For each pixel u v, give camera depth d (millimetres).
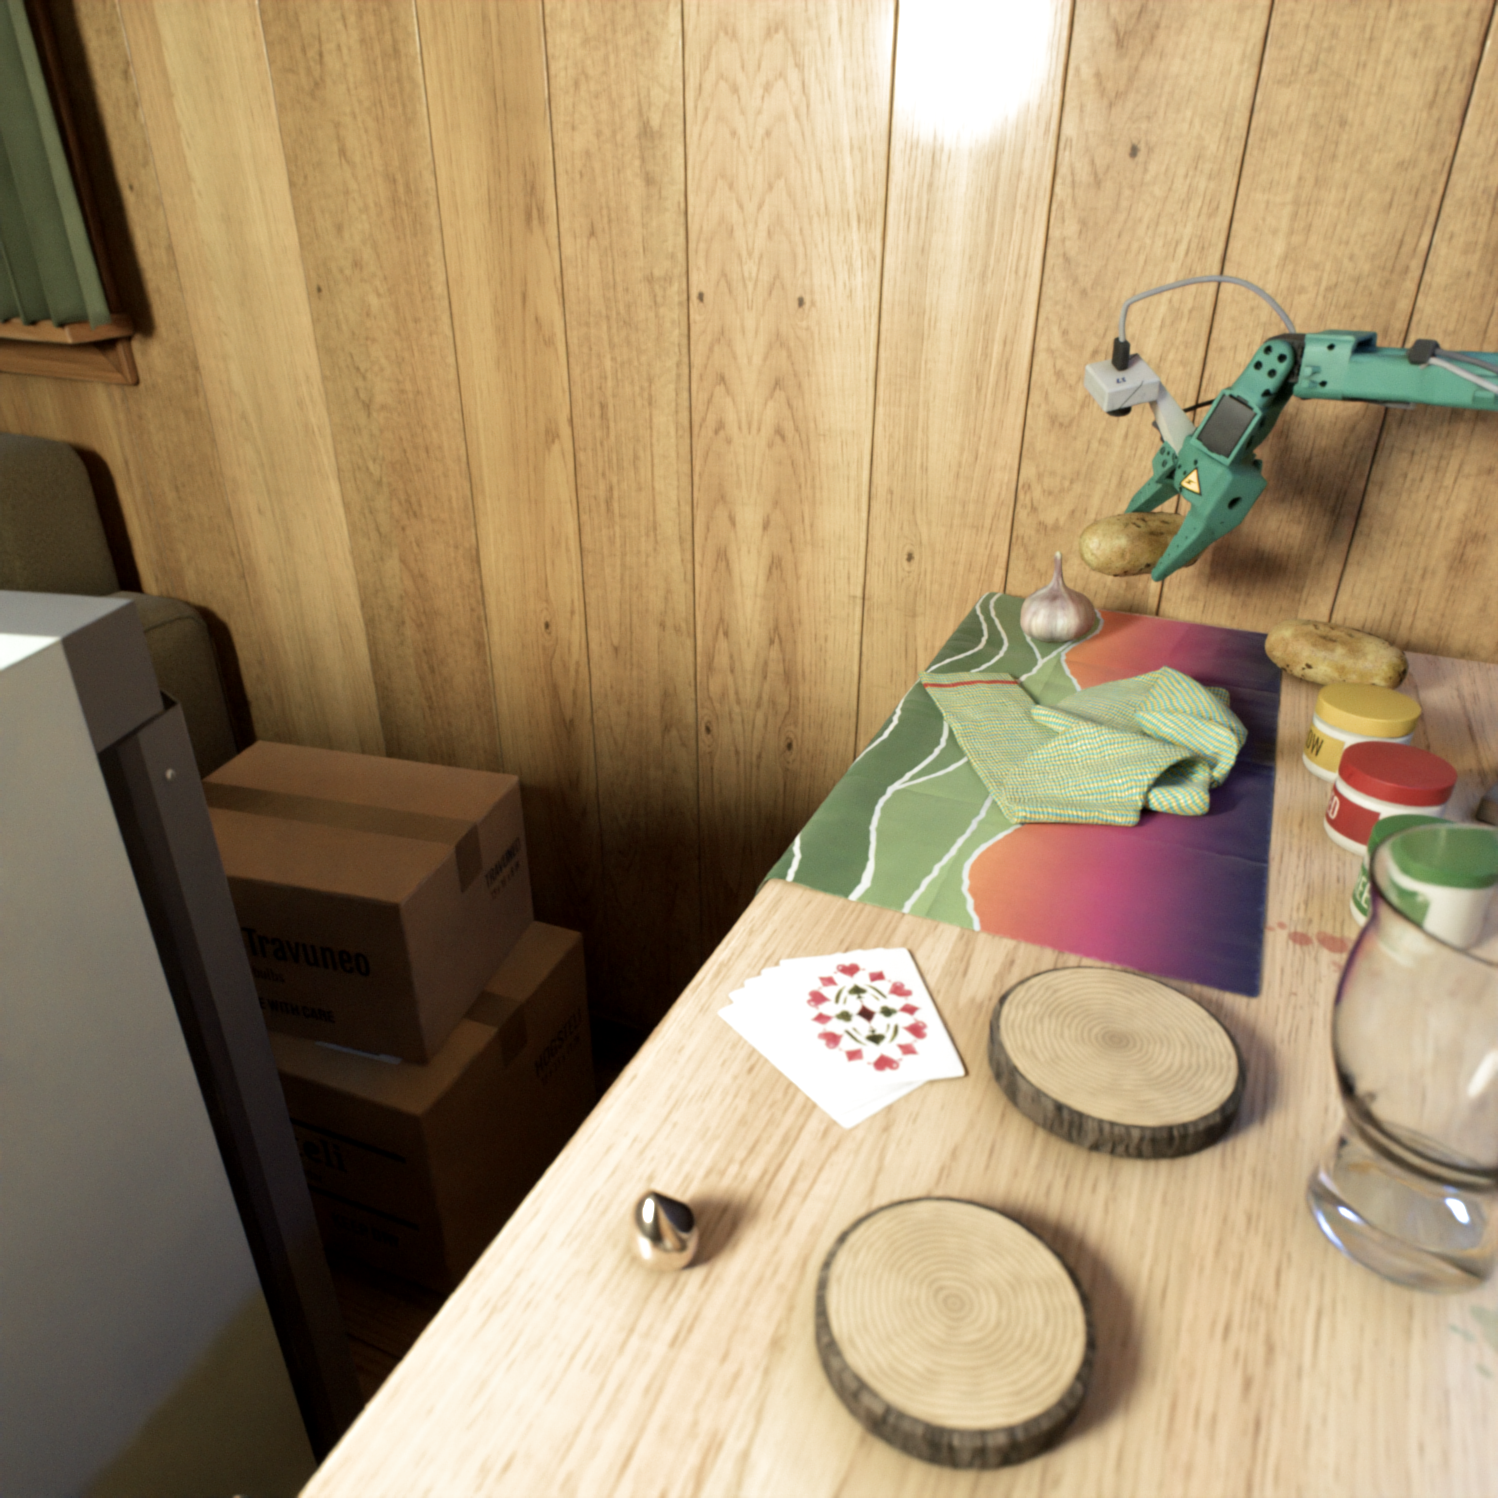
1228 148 821
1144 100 829
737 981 531
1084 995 498
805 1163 435
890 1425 333
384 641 1384
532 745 1360
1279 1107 461
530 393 1147
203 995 605
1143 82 824
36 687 474
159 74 1160
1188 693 759
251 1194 668
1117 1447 339
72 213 1169
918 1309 362
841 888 597
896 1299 365
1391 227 803
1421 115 769
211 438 1353
